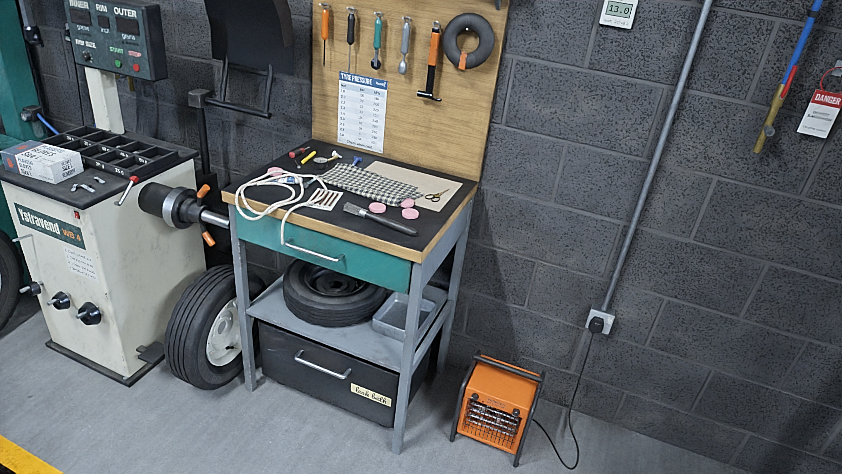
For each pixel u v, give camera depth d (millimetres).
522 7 1615
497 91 1759
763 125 1461
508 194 1912
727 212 1647
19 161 1775
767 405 1881
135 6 1769
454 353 2346
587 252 1890
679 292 1824
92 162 1873
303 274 2011
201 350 1910
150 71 1869
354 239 1554
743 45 1436
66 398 2022
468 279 2140
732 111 1518
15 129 2525
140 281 2029
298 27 1933
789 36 1384
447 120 1849
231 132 2272
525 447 2049
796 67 1341
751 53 1437
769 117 1441
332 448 1964
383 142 1986
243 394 2135
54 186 1755
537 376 1885
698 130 1576
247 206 1634
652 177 1661
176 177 2056
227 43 1977
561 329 2077
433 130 1887
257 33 1908
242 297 1905
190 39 2140
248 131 2234
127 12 1790
